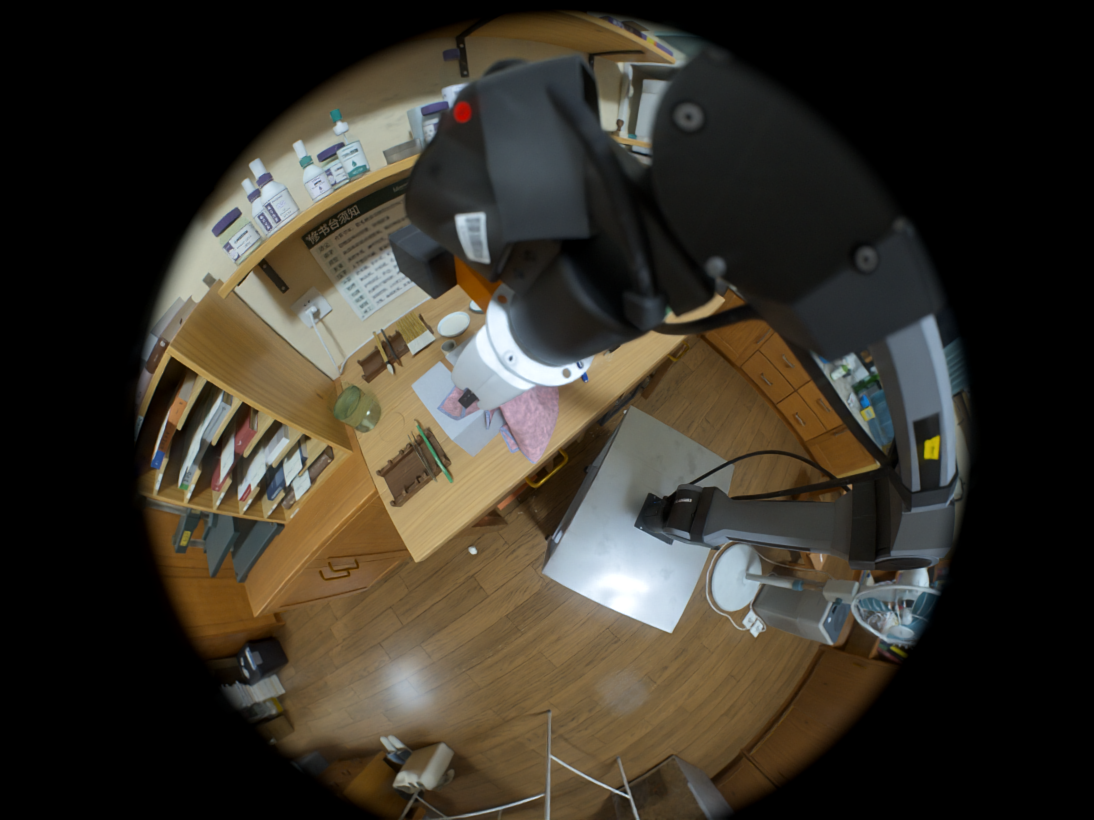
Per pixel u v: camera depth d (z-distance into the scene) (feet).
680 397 4.386
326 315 1.331
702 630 2.761
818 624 1.374
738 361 4.368
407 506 1.280
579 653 2.747
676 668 2.522
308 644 2.246
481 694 2.395
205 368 0.327
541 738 2.033
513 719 2.206
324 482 1.403
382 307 1.720
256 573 0.992
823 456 3.365
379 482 1.329
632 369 1.645
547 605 3.064
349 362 1.730
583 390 1.574
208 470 0.587
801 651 2.147
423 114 0.468
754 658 2.355
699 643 2.669
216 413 0.461
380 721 1.818
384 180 0.873
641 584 1.255
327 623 2.560
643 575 1.276
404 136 0.671
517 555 3.356
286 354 1.082
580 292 0.220
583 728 2.126
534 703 2.363
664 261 0.168
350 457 1.488
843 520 0.361
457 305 1.933
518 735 2.052
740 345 4.100
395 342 1.752
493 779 1.478
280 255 0.701
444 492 1.320
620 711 2.250
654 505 1.315
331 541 1.335
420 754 1.458
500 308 0.382
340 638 2.486
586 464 3.894
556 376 0.441
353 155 0.445
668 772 1.272
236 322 0.562
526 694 2.435
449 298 1.983
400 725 1.869
